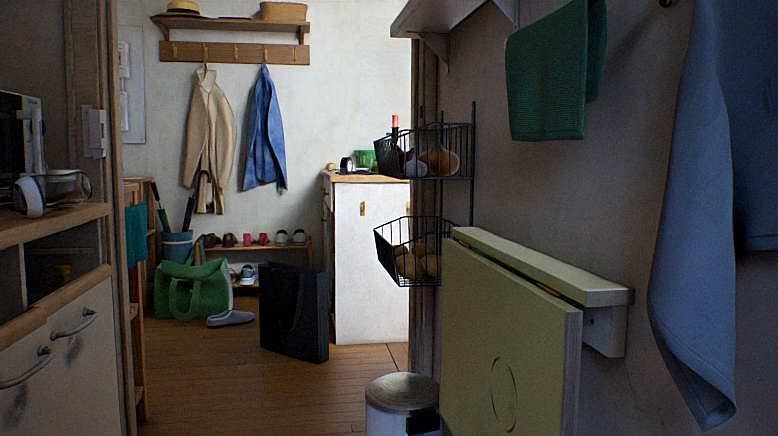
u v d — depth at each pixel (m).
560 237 0.792
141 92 3.465
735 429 0.469
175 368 2.406
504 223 1.008
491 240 0.963
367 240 2.691
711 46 0.408
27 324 0.887
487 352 0.867
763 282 0.440
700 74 0.416
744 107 0.450
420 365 1.567
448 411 1.100
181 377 2.310
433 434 1.278
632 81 0.614
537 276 0.727
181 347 2.671
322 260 3.790
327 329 2.511
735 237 0.466
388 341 2.765
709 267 0.407
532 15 0.874
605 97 0.670
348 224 2.667
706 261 0.408
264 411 2.011
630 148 0.620
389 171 1.244
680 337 0.417
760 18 0.425
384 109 3.749
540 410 0.675
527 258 0.796
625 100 0.628
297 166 3.694
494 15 1.043
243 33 3.544
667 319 0.426
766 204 0.417
